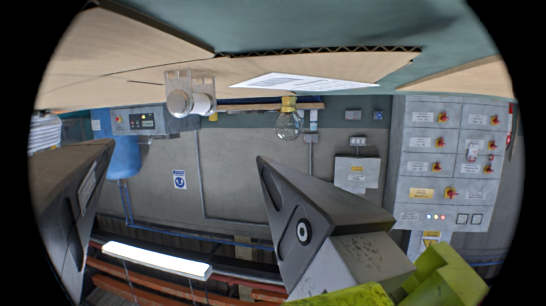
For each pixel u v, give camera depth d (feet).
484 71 0.318
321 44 0.279
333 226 0.175
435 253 0.206
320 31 0.231
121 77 0.398
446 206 5.556
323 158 7.338
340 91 0.956
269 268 8.541
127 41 0.203
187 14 0.178
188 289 9.589
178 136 7.523
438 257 0.203
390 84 0.680
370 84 0.601
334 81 0.550
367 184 6.828
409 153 5.511
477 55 0.268
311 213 0.200
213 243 10.452
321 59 0.324
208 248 10.483
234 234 8.897
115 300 11.770
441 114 5.091
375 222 0.195
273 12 0.183
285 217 0.243
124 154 7.710
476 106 4.837
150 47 0.232
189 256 9.251
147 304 10.810
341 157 6.832
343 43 0.273
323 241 0.184
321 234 0.185
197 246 10.629
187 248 10.831
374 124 6.714
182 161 8.714
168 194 9.281
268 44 0.279
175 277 11.609
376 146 6.847
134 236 11.675
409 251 6.618
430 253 0.211
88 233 0.182
